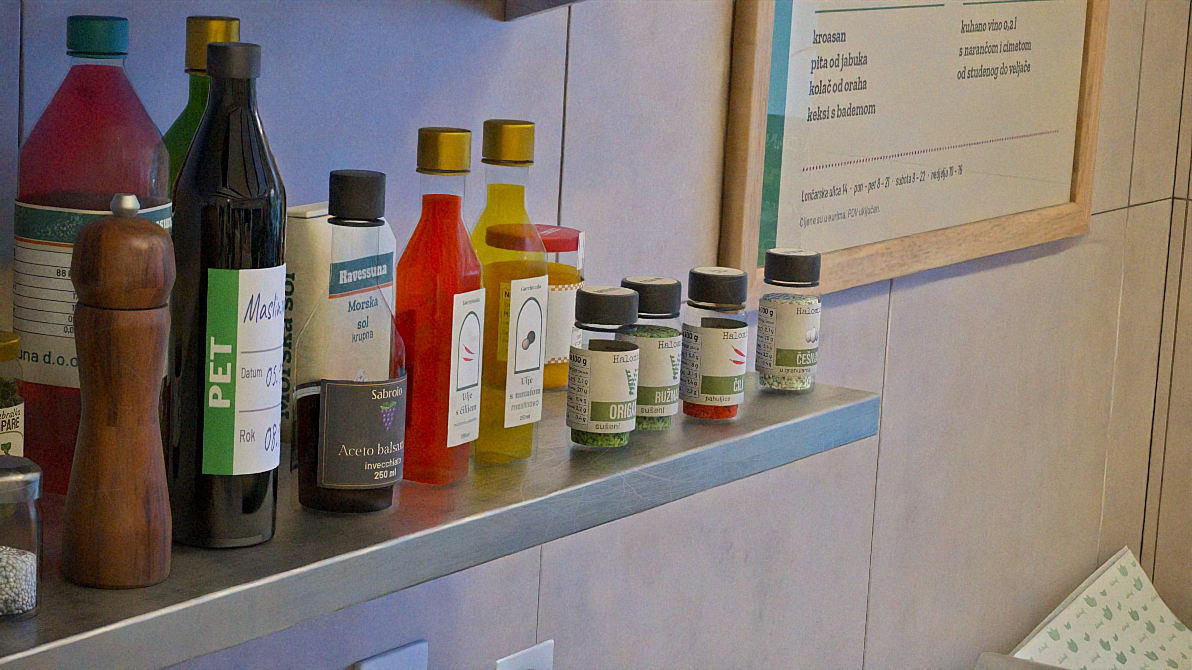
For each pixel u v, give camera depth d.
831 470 2.678
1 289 1.693
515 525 1.656
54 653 1.330
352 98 1.961
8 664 1.304
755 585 2.579
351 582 1.525
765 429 1.907
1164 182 3.312
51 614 1.374
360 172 1.586
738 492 2.526
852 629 2.767
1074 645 3.120
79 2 1.716
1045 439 3.115
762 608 2.597
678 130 2.344
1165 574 3.407
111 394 1.411
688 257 2.388
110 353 1.405
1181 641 3.280
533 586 2.253
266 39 1.872
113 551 1.418
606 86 2.239
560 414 1.914
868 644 2.800
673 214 2.357
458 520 1.607
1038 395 3.081
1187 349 3.357
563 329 1.977
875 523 2.775
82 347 1.412
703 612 2.502
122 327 1.401
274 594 1.468
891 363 2.755
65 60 1.713
